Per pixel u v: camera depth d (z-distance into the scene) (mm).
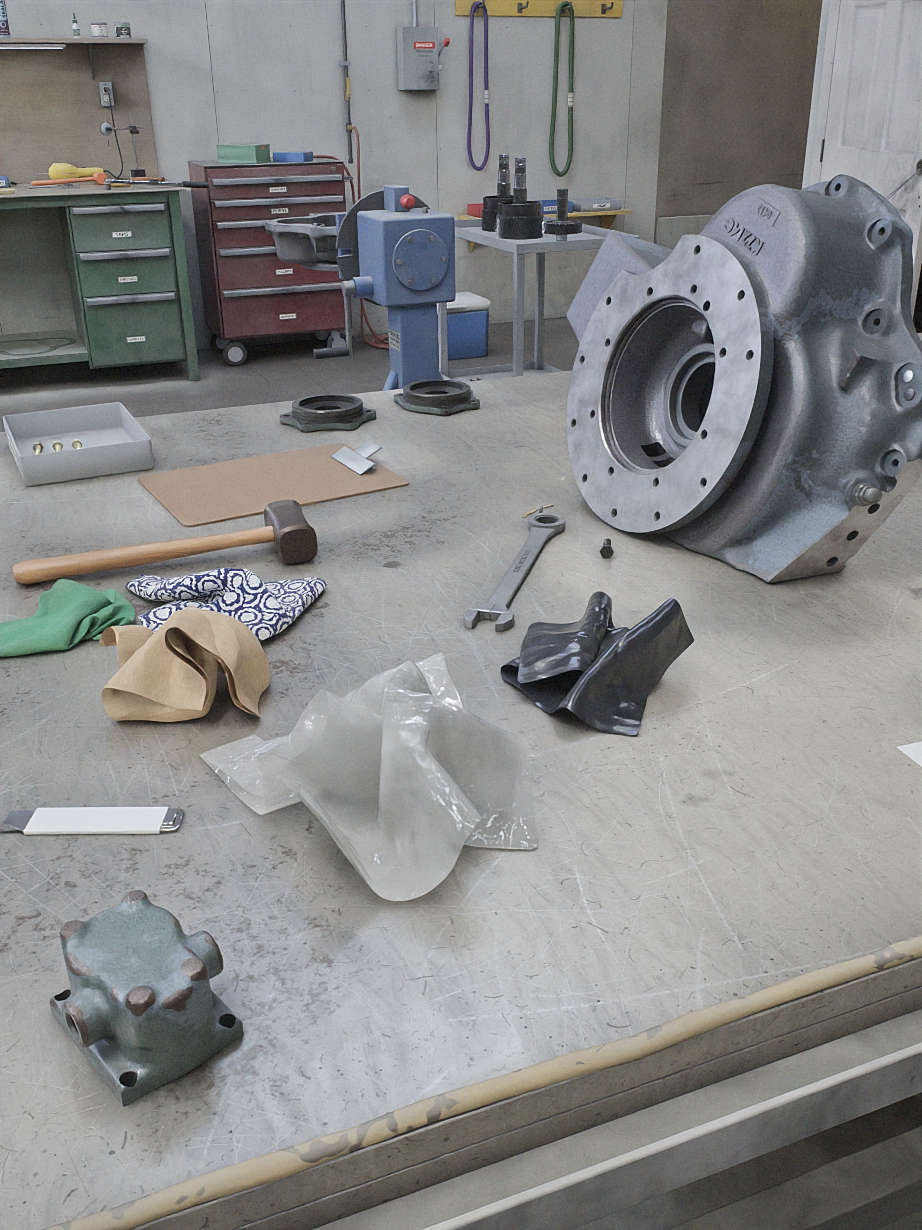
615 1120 650
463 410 1903
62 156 5608
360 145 6142
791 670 1051
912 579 1239
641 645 990
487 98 6246
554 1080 618
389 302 3286
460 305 5812
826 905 751
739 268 1226
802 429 1187
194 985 613
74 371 5812
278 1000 678
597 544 1343
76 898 766
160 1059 614
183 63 5664
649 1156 593
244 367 5852
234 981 693
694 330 1359
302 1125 596
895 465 1178
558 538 1362
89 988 620
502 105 6347
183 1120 600
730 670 1052
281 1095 614
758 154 7068
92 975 620
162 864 798
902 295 1197
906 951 700
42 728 970
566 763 911
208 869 793
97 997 616
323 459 1650
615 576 1255
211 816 850
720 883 773
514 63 6280
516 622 1151
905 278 1200
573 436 1475
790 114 7042
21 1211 552
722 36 6674
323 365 5873
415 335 3377
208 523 1421
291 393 5344
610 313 1424
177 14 5569
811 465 1208
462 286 6678
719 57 6719
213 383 5542
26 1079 626
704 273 1275
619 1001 674
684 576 1253
